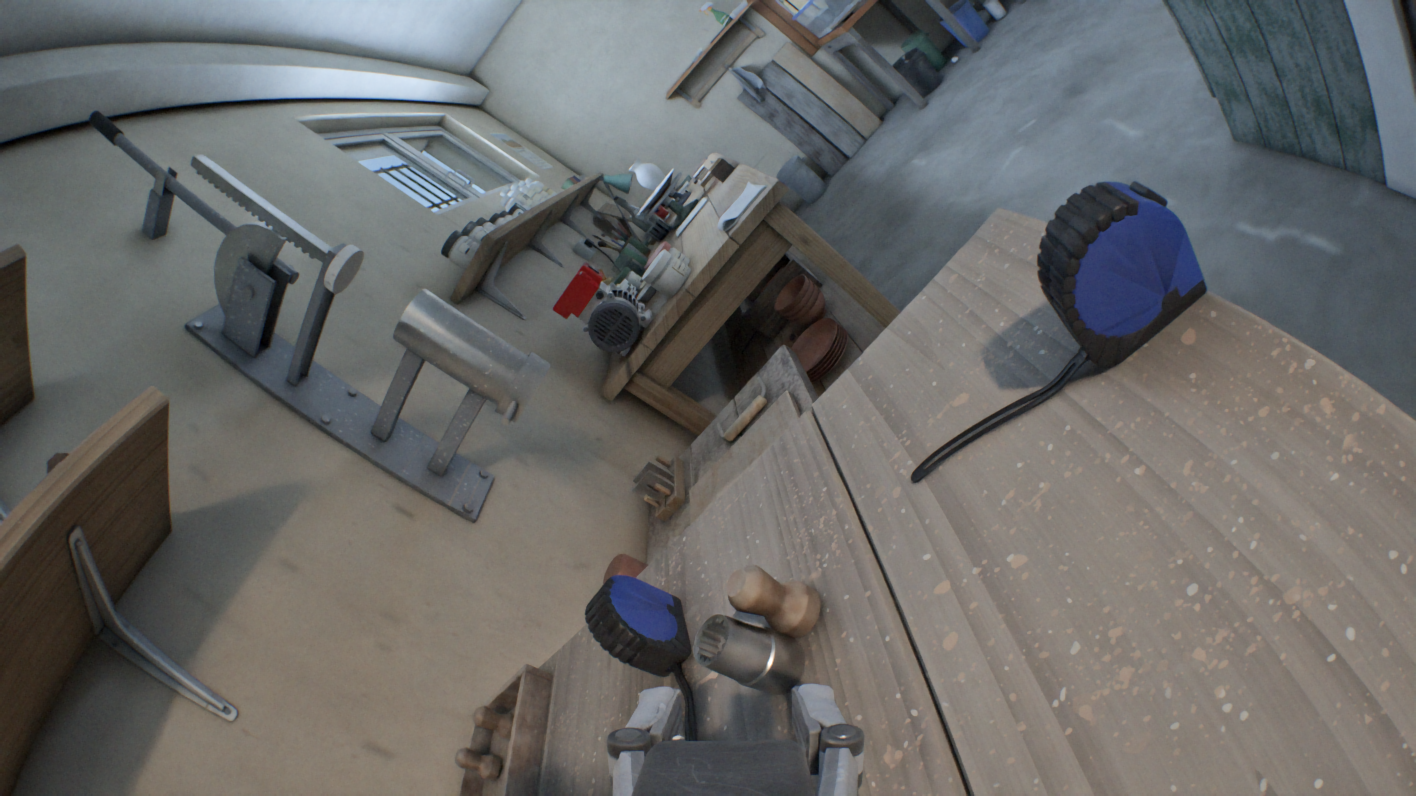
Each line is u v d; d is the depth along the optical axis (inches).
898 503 9.32
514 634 25.94
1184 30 27.47
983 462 8.15
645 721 5.13
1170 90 43.10
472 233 47.66
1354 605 2.32
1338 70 14.03
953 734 5.81
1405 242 14.13
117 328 16.68
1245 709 2.94
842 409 12.53
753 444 32.95
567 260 75.97
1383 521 2.31
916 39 108.50
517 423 40.11
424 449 30.64
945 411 9.57
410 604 22.70
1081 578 5.62
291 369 25.05
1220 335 5.20
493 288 51.25
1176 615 4.25
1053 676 5.18
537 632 27.12
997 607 6.47
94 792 5.30
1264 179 28.69
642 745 4.59
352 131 63.64
